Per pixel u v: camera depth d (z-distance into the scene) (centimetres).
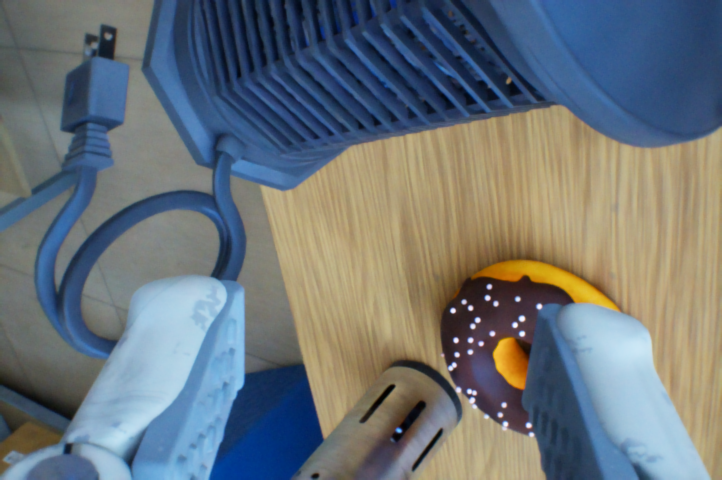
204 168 188.2
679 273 38.4
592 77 20.6
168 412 8.3
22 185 194.2
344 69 28.6
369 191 46.9
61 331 31.4
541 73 21.0
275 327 206.3
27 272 270.8
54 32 192.6
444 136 41.9
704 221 36.3
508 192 41.5
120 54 183.3
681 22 21.0
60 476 7.2
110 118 30.5
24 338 302.7
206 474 9.1
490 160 41.1
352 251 50.4
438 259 46.7
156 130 190.7
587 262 41.1
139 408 8.2
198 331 9.6
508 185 41.3
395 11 24.8
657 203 37.1
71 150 31.5
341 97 29.6
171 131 187.7
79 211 31.1
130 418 8.1
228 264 35.2
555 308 10.7
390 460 47.3
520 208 41.6
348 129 31.6
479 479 55.5
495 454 53.2
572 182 39.1
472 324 41.8
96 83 30.3
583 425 8.6
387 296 50.8
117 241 227.1
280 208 52.0
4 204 254.2
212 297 10.1
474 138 40.9
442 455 56.4
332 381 59.0
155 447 7.9
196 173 190.9
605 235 39.6
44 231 248.5
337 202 48.8
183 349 9.2
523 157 39.9
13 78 213.3
